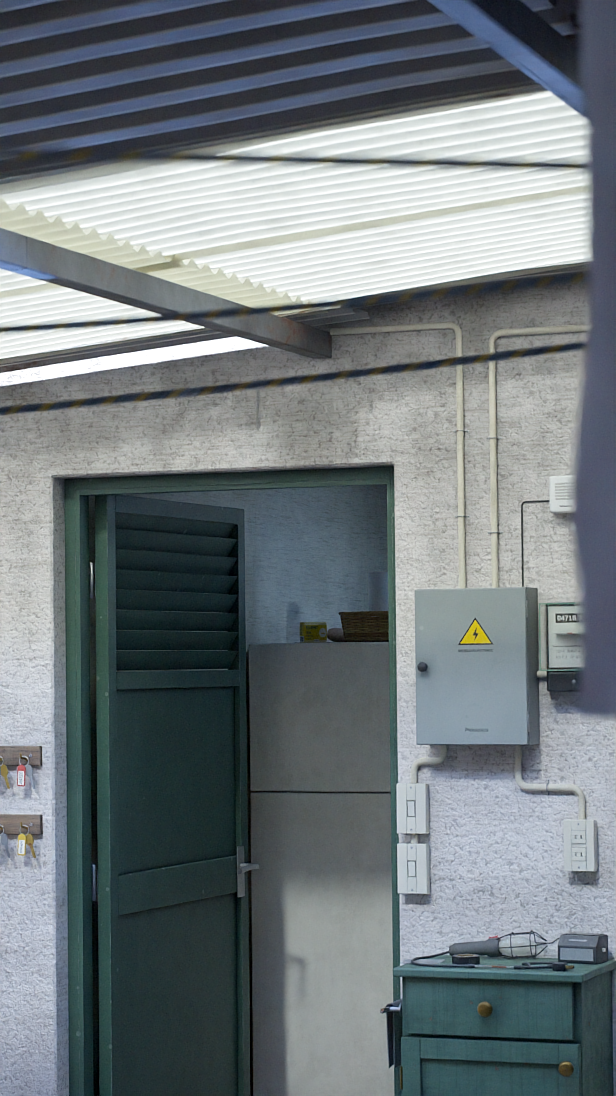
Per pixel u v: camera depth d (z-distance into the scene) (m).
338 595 8.674
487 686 6.140
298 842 7.748
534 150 4.716
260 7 3.820
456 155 4.750
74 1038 6.671
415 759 6.298
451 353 6.299
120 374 6.607
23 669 6.677
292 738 7.765
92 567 6.788
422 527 6.311
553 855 6.170
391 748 6.395
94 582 6.994
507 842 6.211
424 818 6.251
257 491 8.053
